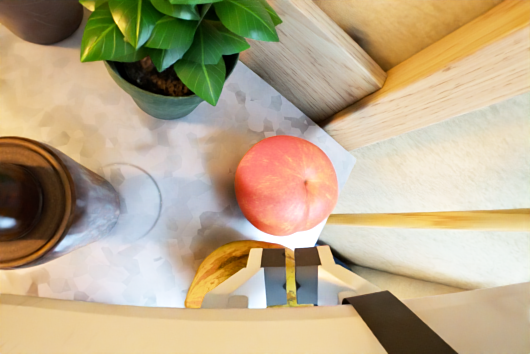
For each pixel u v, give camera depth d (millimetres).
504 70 132
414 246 557
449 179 314
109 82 211
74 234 101
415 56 197
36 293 173
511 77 133
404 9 179
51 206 92
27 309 60
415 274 727
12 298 65
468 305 55
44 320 57
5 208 67
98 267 193
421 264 630
